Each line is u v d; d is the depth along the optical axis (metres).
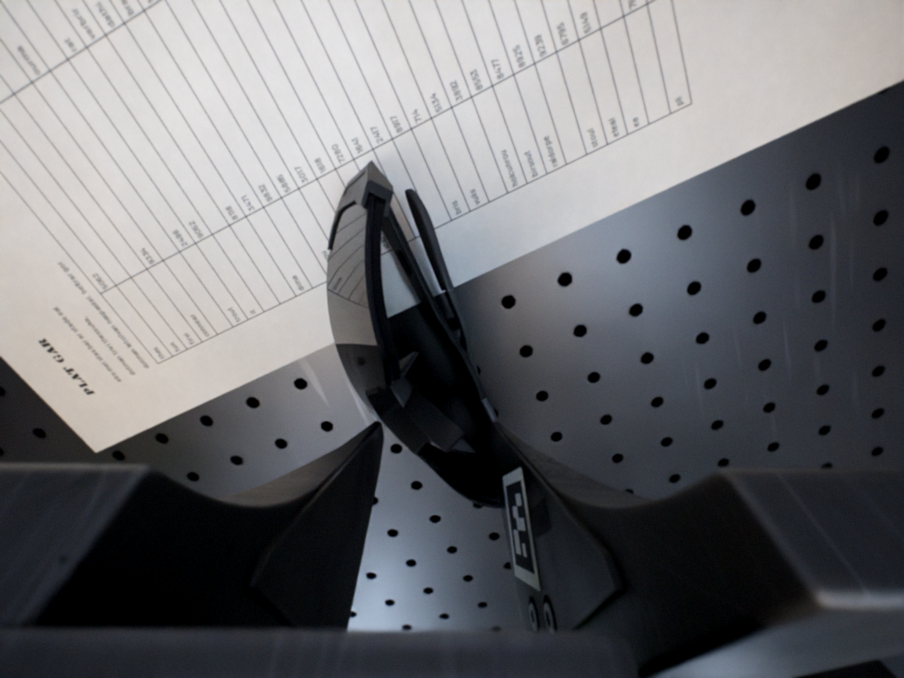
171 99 0.125
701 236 0.145
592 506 0.058
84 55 0.120
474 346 0.159
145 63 0.121
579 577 0.062
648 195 0.139
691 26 0.121
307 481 0.078
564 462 0.182
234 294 0.149
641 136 0.132
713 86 0.127
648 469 0.185
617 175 0.137
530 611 0.091
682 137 0.133
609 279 0.151
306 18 0.118
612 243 0.145
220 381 0.162
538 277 0.149
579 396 0.169
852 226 0.145
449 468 0.112
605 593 0.053
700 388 0.169
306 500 0.069
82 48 0.119
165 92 0.124
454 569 0.206
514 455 0.104
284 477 0.081
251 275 0.146
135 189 0.134
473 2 0.118
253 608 0.051
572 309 0.155
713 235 0.145
